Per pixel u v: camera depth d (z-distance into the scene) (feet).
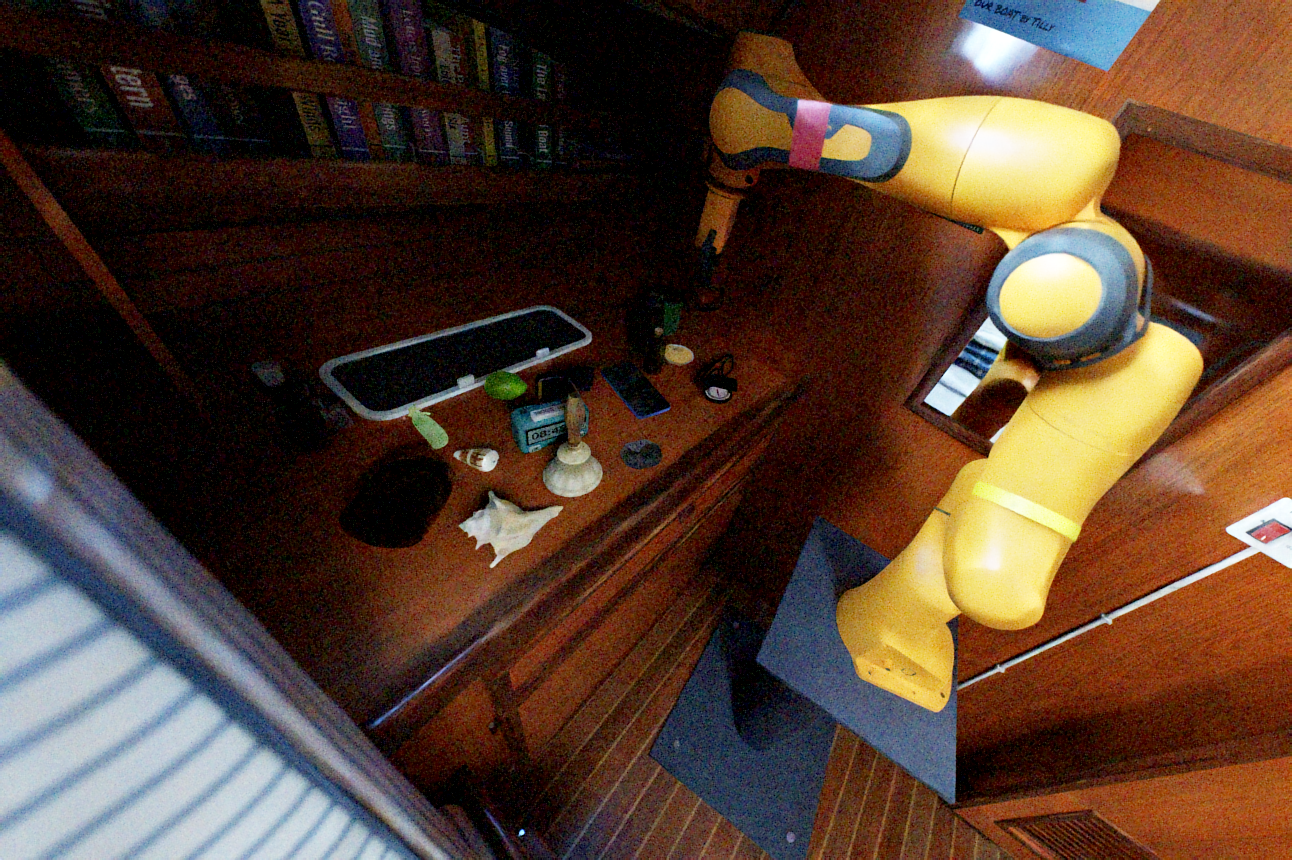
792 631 2.231
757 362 3.209
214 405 1.673
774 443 3.520
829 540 2.779
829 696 2.039
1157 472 2.074
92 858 0.448
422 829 0.882
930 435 2.685
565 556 1.635
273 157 1.397
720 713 3.667
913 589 1.888
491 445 1.921
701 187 2.912
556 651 1.858
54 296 1.545
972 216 1.316
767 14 2.152
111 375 1.640
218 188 1.334
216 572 1.278
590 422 2.214
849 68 2.125
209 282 1.866
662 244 3.333
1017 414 1.454
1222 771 2.142
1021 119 1.132
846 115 1.284
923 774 1.906
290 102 1.480
